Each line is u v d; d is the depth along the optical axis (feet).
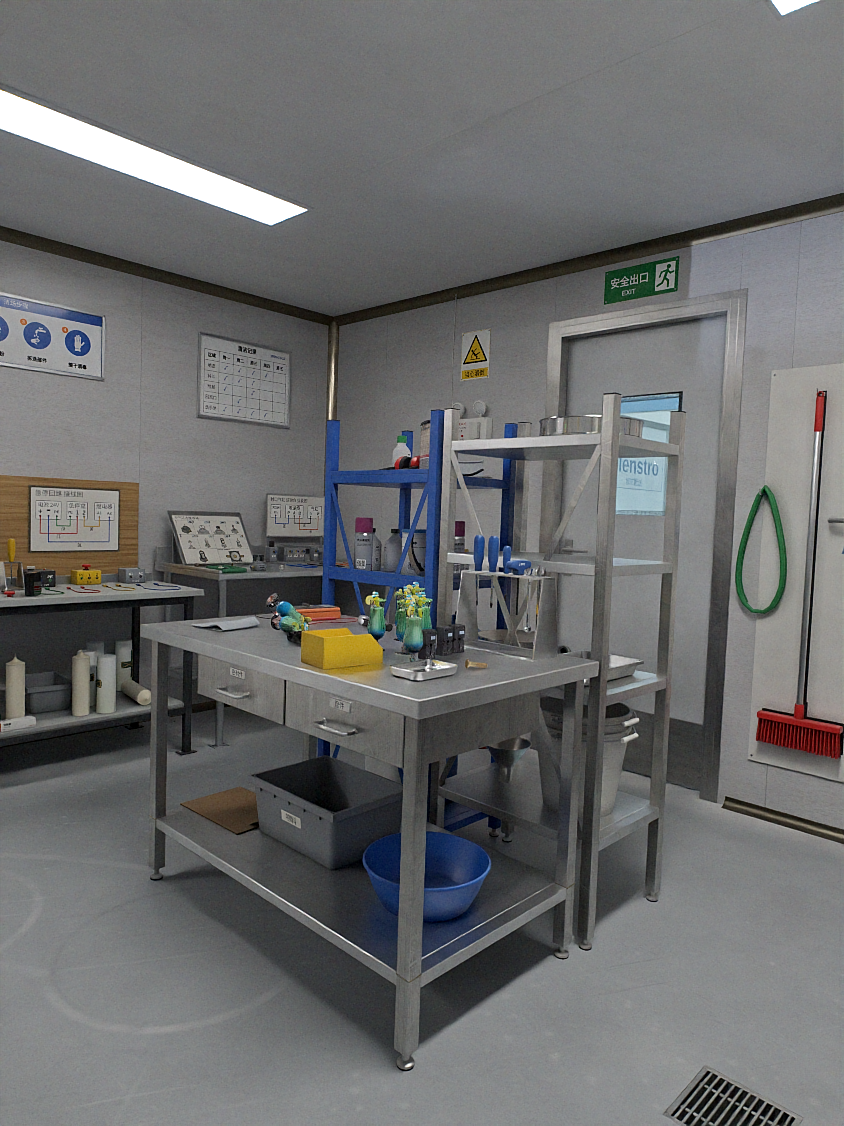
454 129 7.942
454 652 6.651
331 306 14.982
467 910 6.110
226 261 12.470
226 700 6.726
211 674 6.896
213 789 10.291
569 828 6.519
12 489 11.523
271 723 13.558
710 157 8.350
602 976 6.382
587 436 6.649
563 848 6.562
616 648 11.718
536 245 11.232
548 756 7.329
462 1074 5.206
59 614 12.331
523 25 6.225
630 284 11.231
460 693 5.217
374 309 15.004
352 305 14.855
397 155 8.564
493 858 7.057
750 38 6.288
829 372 9.359
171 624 7.698
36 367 11.804
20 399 11.703
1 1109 4.766
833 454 9.342
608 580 6.579
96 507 12.438
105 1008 5.754
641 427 7.194
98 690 10.973
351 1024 5.673
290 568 13.469
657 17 6.068
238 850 7.034
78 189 9.809
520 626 8.825
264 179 9.312
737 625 10.223
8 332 11.504
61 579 11.682
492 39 6.422
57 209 10.506
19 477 11.583
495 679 5.642
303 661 5.996
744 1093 5.157
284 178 9.264
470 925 5.888
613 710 7.774
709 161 8.442
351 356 15.634
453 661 6.280
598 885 7.972
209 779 10.663
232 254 12.114
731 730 10.301
